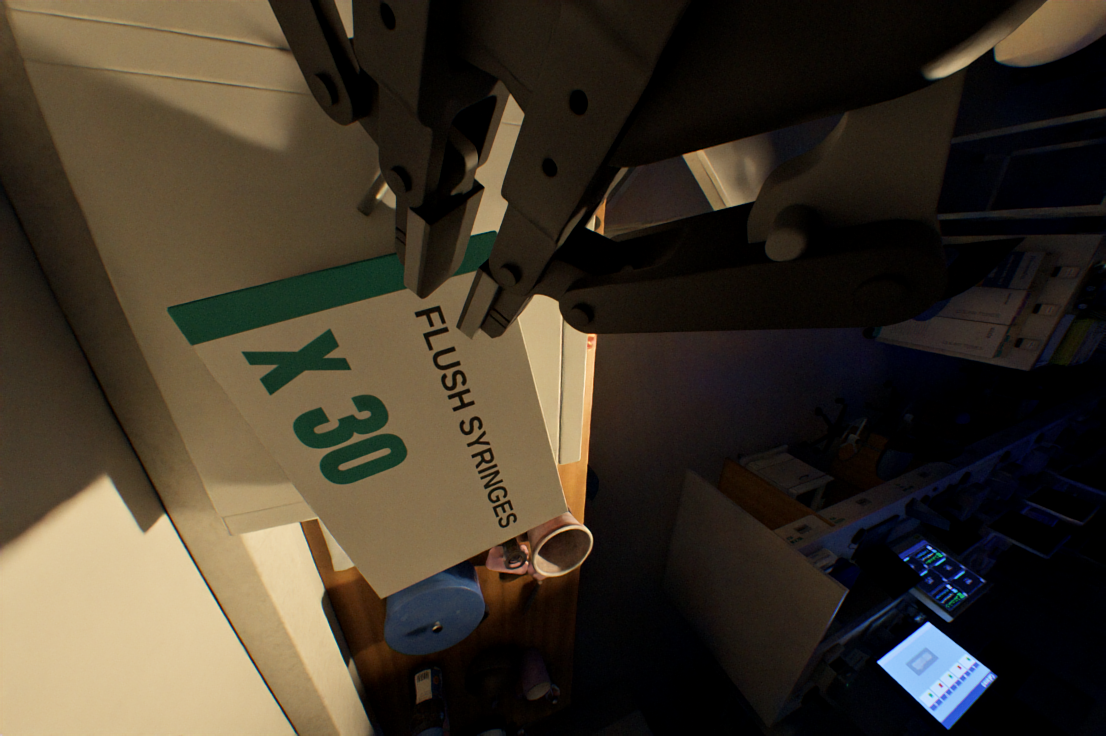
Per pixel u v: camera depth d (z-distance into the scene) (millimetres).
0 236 194
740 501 2441
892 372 3073
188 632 299
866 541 2043
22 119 189
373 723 803
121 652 233
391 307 156
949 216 1967
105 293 231
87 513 226
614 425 1978
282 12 55
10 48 178
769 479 2344
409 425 179
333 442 168
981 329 1936
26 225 204
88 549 223
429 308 162
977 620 3785
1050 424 3070
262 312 138
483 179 263
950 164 2310
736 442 2511
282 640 388
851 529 1911
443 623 673
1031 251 1792
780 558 1766
